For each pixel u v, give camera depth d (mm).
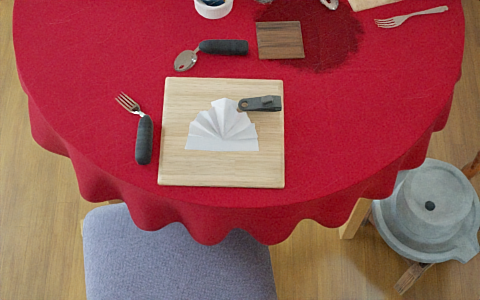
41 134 1541
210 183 1390
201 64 1527
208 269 1593
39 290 2061
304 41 1559
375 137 1452
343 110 1481
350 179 1408
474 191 2030
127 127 1454
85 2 1601
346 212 1479
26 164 2248
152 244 1618
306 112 1477
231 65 1527
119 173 1406
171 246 1617
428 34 1576
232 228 1524
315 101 1489
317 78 1516
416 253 1942
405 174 2067
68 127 1452
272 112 1461
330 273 2100
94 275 1600
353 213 1947
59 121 1458
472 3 2582
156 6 1598
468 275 2100
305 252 2130
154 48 1545
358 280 2091
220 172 1398
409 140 1450
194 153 1416
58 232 2145
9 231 2143
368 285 2084
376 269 2107
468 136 2320
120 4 1599
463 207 1888
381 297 2068
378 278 2094
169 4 1601
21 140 2288
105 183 1473
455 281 2091
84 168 1454
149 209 1444
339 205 1441
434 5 1615
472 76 2430
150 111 1472
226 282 1581
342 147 1441
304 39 1562
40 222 2159
